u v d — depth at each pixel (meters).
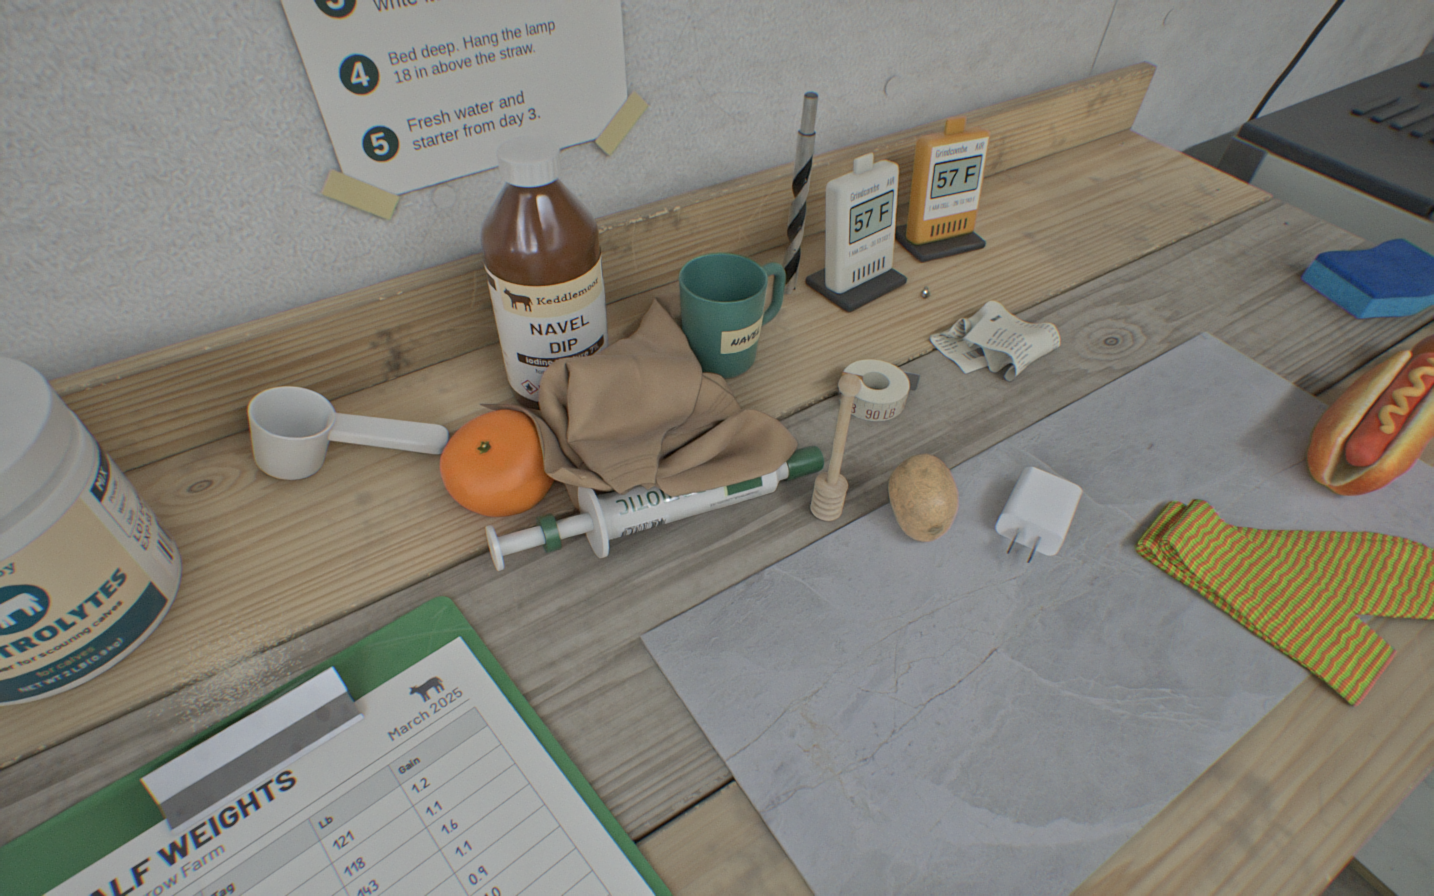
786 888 0.356
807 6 0.597
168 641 0.427
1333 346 0.645
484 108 0.508
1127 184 0.820
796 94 0.645
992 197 0.789
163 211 0.447
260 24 0.417
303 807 0.368
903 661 0.432
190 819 0.360
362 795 0.372
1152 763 0.398
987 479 0.526
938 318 0.649
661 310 0.579
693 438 0.499
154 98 0.412
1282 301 0.686
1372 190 0.819
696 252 0.659
